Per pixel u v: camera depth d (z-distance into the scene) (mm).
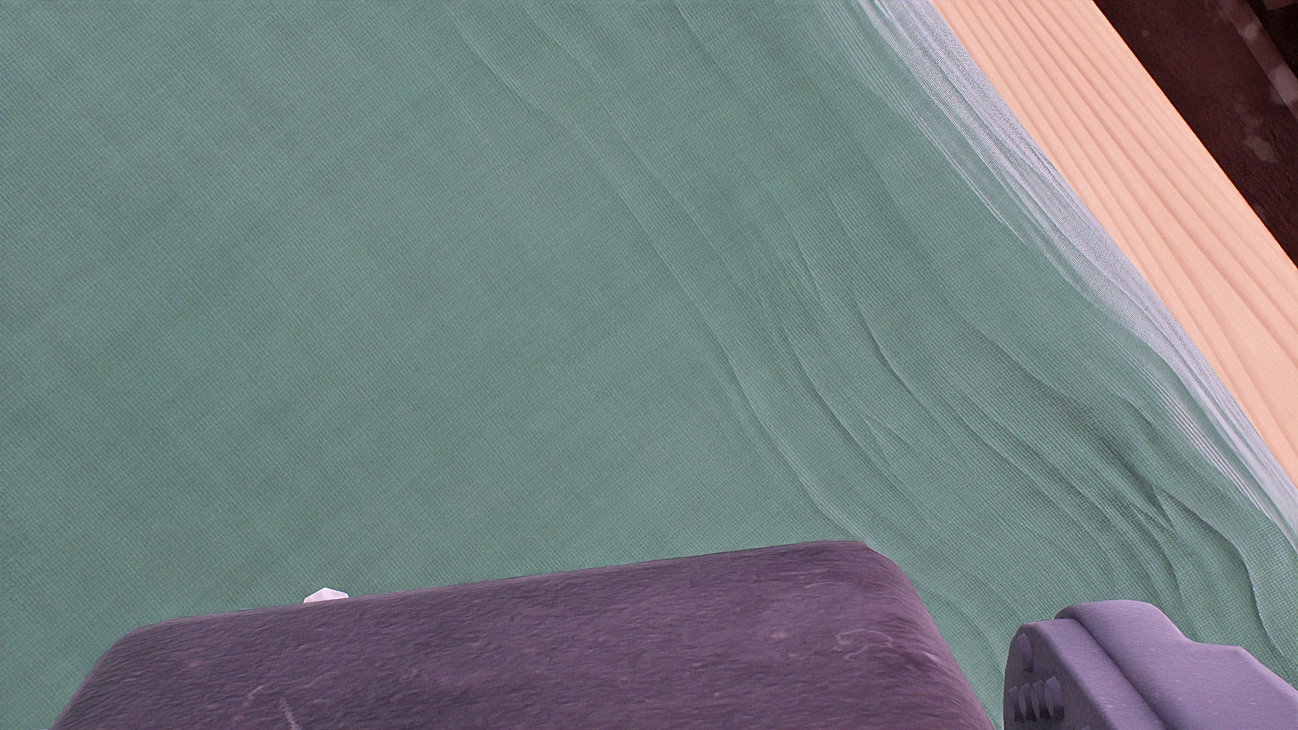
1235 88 1026
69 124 239
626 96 261
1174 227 648
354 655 58
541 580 64
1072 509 277
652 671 54
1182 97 1065
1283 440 658
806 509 270
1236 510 277
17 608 233
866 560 62
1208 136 1070
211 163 244
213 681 57
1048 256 271
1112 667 118
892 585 60
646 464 262
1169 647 119
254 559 243
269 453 245
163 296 241
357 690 55
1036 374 272
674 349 264
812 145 265
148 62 243
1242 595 280
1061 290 269
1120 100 644
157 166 242
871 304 269
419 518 251
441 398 253
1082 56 640
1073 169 636
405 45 254
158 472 240
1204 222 653
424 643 59
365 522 248
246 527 243
